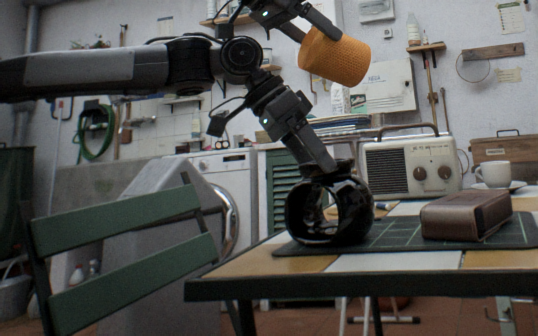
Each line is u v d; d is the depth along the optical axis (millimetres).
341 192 656
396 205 979
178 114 3653
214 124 677
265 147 2806
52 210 3066
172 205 1040
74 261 3063
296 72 3493
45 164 3864
